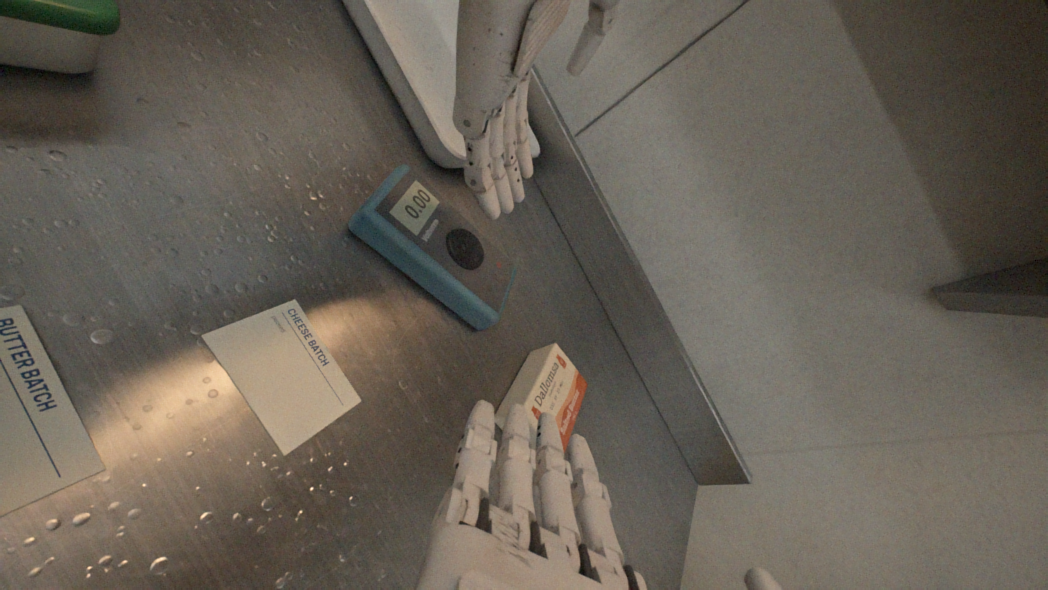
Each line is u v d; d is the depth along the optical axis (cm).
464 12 13.9
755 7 42.5
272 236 25.7
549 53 56.1
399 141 38.4
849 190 43.4
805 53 41.5
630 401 53.4
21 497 14.9
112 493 16.7
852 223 44.2
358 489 23.9
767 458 59.0
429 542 11.2
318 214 28.9
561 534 13.2
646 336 55.6
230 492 19.5
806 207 46.0
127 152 21.6
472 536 10.5
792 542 61.4
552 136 53.0
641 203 56.2
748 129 46.5
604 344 54.0
